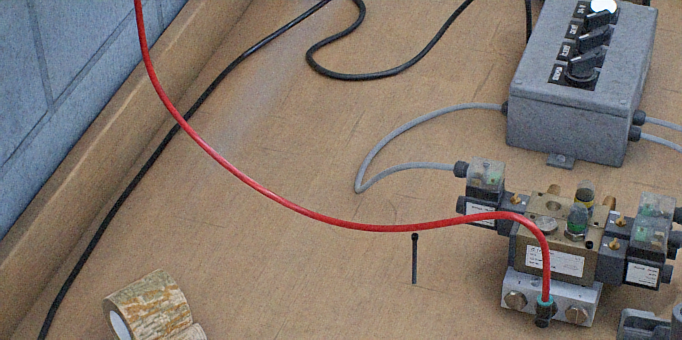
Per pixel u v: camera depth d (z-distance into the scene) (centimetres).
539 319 102.7
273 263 110.9
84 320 106.4
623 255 101.1
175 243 113.1
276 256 111.5
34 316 106.9
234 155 121.8
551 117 117.9
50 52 105.8
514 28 136.3
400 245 112.1
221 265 110.9
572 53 120.2
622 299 106.5
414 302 107.0
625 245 101.9
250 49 133.6
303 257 111.3
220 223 114.8
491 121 124.6
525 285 104.2
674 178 117.7
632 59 119.8
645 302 106.2
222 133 124.4
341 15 139.0
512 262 104.9
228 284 109.1
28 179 106.6
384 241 112.5
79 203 112.0
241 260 111.3
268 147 122.6
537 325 103.2
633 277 101.6
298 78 130.7
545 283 100.4
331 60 132.8
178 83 127.0
